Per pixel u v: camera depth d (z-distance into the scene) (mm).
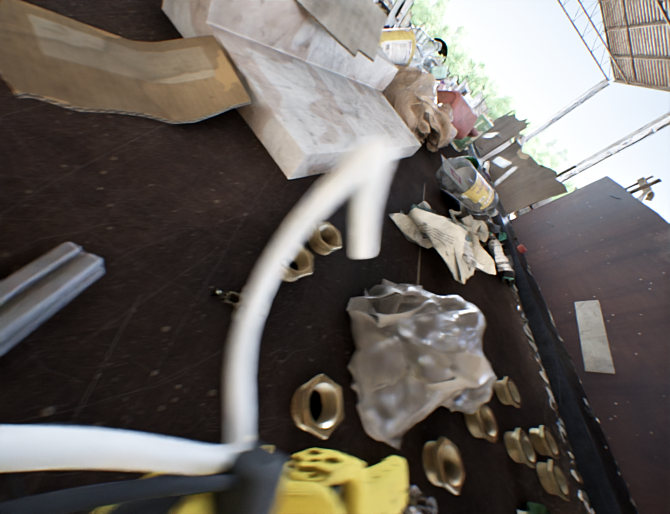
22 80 174
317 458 88
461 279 392
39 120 172
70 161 171
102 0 265
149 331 152
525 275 722
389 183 515
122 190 183
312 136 315
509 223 1015
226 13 297
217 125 280
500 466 291
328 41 433
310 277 254
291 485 70
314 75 430
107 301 147
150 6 312
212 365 163
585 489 389
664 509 388
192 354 160
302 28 379
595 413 511
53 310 128
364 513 87
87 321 137
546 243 872
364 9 409
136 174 195
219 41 292
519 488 293
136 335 147
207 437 144
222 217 224
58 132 175
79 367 127
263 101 289
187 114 246
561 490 309
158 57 261
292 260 250
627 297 602
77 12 237
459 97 960
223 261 204
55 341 127
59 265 129
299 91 358
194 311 173
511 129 1636
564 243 821
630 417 474
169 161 219
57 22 212
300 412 167
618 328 575
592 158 11964
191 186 220
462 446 269
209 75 269
